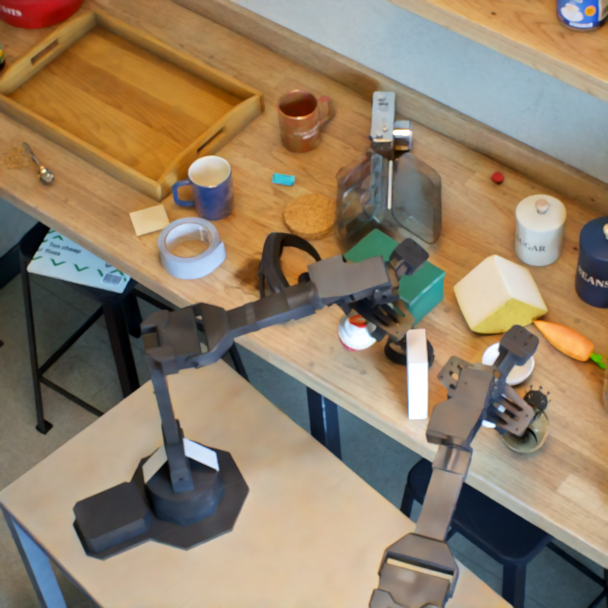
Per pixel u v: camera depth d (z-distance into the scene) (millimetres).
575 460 2461
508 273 2613
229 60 3120
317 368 2612
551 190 2835
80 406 3710
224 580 2539
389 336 2580
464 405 2110
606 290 2612
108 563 2573
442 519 2052
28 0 3159
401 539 2042
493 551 2653
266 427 2728
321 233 2789
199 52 3141
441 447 2094
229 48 3143
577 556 3363
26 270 3209
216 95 3043
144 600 2525
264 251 2677
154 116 3017
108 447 2723
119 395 3723
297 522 2600
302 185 2884
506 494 2432
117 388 3737
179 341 2297
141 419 2757
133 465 2695
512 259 2736
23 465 3612
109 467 2696
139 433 2738
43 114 3042
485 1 2429
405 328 2369
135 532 2584
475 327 2598
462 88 2850
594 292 2625
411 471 2764
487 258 2625
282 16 3069
